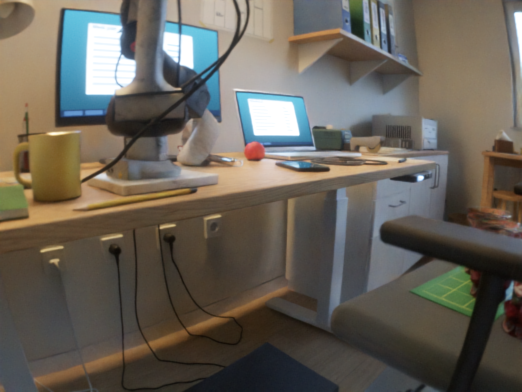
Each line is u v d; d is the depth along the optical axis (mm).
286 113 1296
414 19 2862
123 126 489
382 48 1752
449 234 295
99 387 967
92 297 1102
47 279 979
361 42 1561
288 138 1279
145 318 1265
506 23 2292
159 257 1286
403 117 2042
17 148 407
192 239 1387
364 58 1909
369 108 2284
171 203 409
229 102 1429
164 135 525
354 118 2149
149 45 481
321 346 1275
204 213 445
